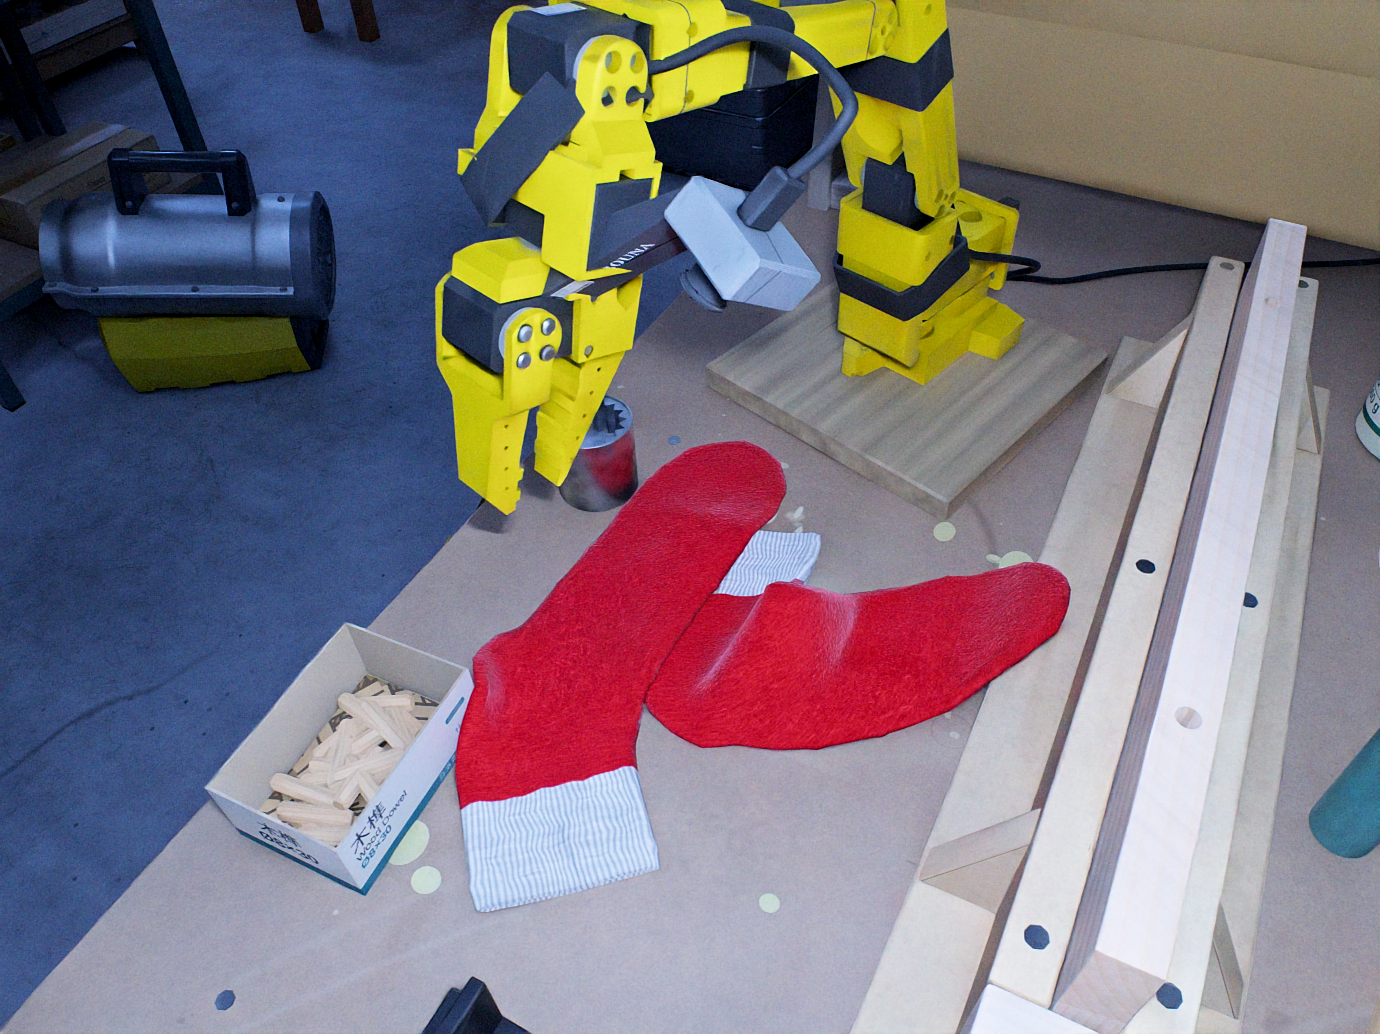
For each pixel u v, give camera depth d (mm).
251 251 1750
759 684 425
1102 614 384
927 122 430
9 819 1295
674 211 287
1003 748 407
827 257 706
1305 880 380
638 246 310
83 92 3045
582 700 444
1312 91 555
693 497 529
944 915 360
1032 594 452
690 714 435
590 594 487
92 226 1699
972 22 622
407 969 370
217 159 1704
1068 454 555
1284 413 441
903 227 485
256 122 2812
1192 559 331
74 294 1709
